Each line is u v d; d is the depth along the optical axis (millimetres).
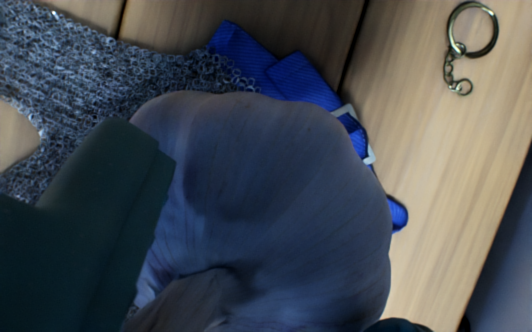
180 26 205
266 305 77
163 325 59
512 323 231
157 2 202
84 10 200
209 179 75
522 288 231
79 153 51
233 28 198
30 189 213
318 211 76
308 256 75
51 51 195
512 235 250
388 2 210
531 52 220
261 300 76
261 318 79
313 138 77
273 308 78
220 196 75
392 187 228
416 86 219
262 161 75
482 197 233
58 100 200
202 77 210
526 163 254
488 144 228
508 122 226
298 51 199
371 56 214
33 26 199
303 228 75
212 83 211
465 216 235
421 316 245
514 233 249
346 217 77
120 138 56
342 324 83
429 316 245
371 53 214
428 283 241
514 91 224
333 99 205
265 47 210
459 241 237
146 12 202
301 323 81
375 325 84
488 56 219
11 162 211
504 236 256
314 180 75
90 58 204
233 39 199
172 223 78
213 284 73
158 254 79
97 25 202
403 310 243
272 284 75
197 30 206
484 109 224
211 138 77
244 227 74
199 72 210
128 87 201
